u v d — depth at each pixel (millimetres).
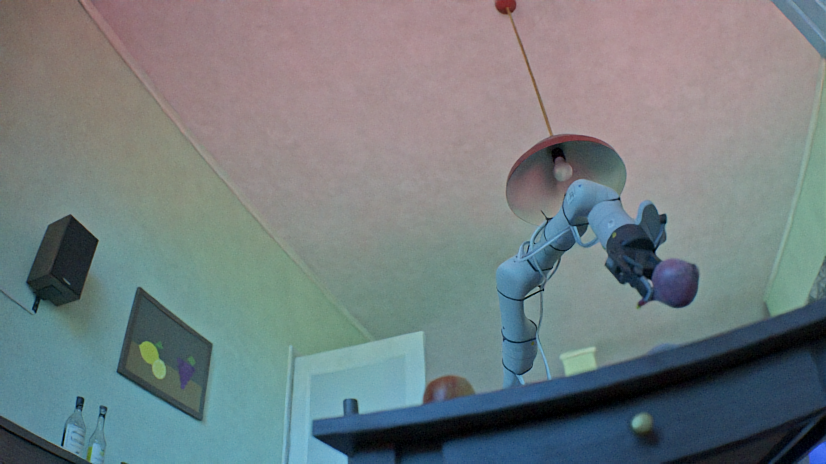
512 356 1357
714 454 522
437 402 619
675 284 698
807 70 2563
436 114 2886
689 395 553
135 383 2040
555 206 1784
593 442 567
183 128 2798
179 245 2601
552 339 4927
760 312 4882
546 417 607
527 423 611
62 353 1705
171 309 2419
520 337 1319
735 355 530
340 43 2518
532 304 4418
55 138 1892
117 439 1839
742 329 527
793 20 777
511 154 3127
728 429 510
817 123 2806
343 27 2449
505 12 2358
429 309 4407
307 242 3689
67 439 1444
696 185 3360
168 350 2292
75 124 2022
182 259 2598
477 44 2549
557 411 606
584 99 2816
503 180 3292
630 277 769
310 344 3679
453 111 2874
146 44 2410
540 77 2706
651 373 545
